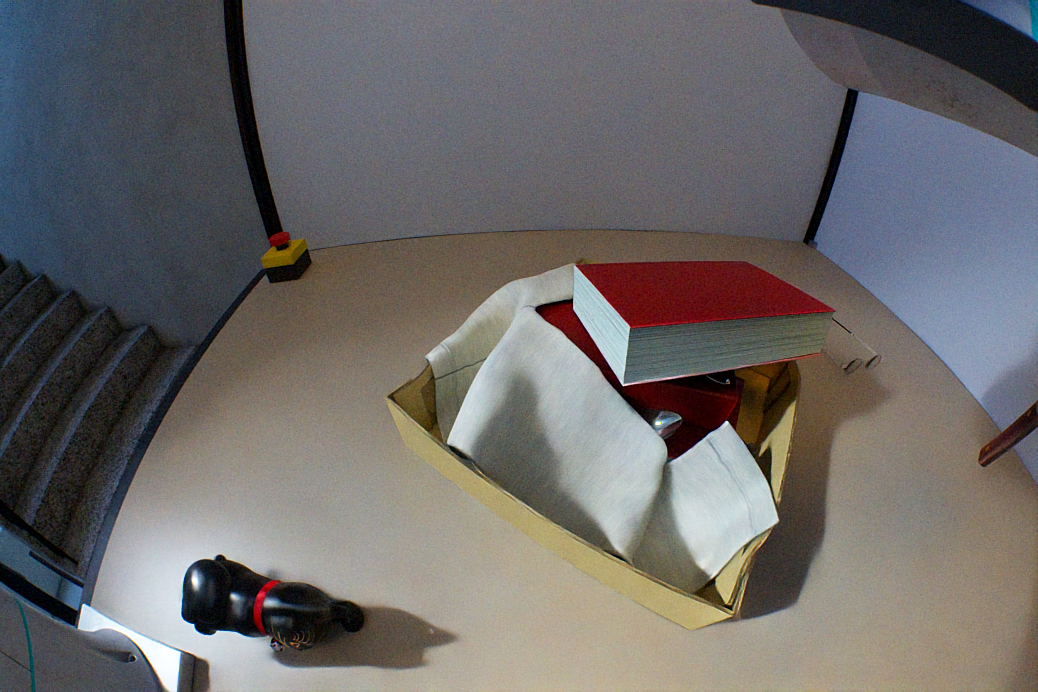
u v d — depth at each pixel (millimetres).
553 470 292
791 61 523
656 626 221
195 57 619
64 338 830
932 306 494
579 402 290
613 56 521
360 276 579
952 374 450
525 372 293
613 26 482
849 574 233
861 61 66
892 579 219
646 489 283
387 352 435
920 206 481
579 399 290
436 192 648
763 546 265
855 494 295
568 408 291
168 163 816
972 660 123
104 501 659
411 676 185
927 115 394
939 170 412
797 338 264
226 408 345
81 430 704
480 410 265
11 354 479
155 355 1235
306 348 434
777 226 799
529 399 293
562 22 471
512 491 285
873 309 596
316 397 372
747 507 250
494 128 586
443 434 340
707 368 256
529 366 295
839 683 162
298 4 352
